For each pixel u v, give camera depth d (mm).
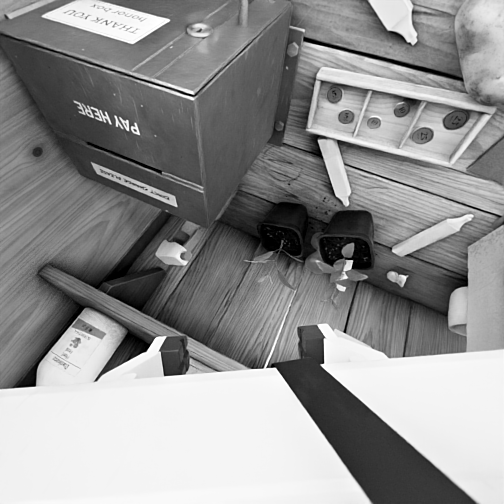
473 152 333
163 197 318
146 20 246
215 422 65
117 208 517
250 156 371
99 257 526
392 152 354
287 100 378
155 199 330
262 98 323
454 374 75
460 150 318
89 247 490
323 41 312
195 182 269
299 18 305
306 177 474
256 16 262
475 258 413
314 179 470
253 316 587
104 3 261
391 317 599
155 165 276
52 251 420
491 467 50
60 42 219
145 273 550
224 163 295
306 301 610
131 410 71
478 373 75
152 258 648
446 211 409
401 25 267
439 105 306
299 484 50
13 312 399
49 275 407
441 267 505
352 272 423
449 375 75
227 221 690
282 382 78
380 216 470
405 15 259
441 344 574
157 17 250
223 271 639
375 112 340
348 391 66
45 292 439
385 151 358
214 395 75
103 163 317
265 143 414
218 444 59
